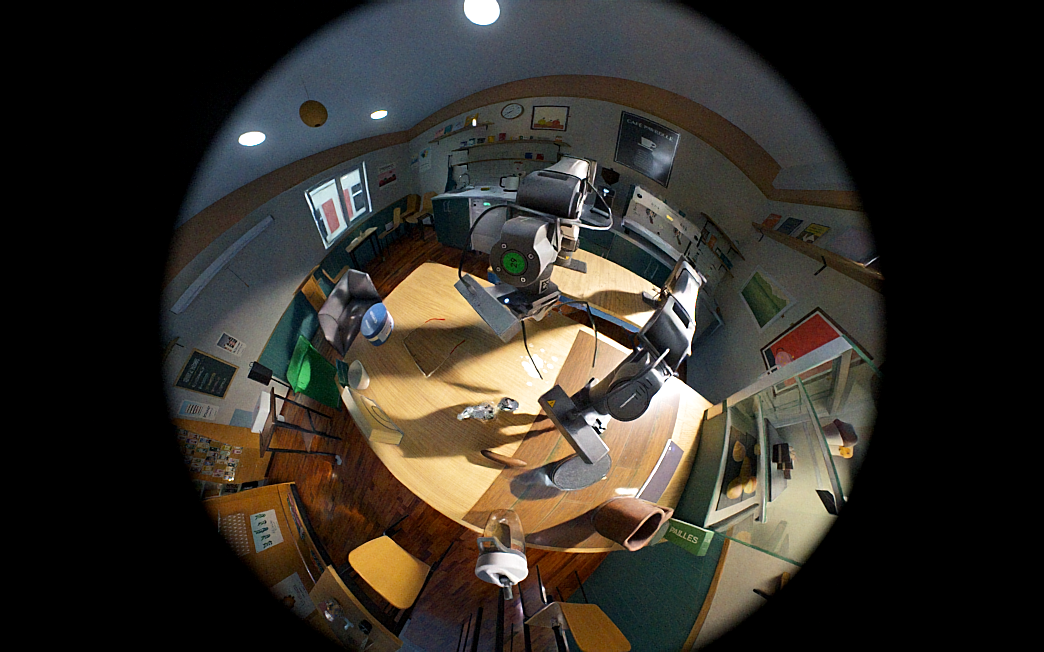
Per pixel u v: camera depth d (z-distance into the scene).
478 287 0.247
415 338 0.442
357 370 0.330
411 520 0.390
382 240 2.291
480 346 0.448
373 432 0.183
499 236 1.733
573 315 1.716
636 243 1.037
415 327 0.462
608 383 0.232
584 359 0.446
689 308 0.166
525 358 0.439
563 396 0.211
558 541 0.134
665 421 0.334
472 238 1.939
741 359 0.376
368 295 1.057
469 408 0.328
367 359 0.381
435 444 0.299
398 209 1.852
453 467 0.273
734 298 0.554
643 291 0.609
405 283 0.562
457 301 0.522
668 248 0.896
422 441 0.296
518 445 0.324
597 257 0.713
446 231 1.960
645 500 0.172
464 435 0.324
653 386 0.131
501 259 0.178
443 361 0.416
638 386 0.142
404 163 1.306
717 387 0.639
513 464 0.279
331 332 0.669
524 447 0.321
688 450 0.242
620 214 1.327
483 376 0.406
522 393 0.392
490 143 0.970
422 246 2.341
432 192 1.932
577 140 0.762
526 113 0.540
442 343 0.443
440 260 2.097
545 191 0.159
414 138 0.821
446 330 0.465
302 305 0.739
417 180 1.828
